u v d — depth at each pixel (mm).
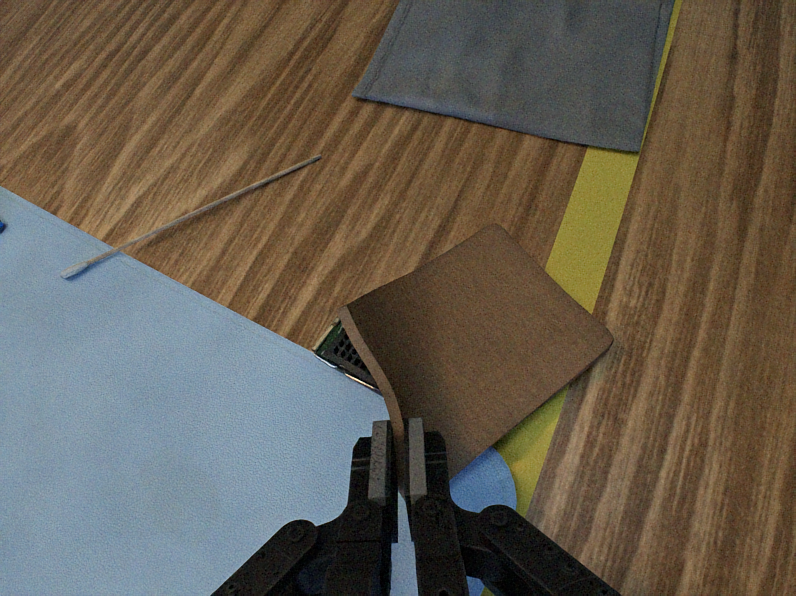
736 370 225
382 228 275
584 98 291
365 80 316
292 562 145
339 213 282
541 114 288
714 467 210
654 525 204
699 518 203
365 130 304
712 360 229
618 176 273
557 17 320
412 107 304
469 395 221
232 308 266
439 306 241
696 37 308
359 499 168
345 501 219
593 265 253
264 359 249
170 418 242
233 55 344
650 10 314
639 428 221
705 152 273
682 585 194
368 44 333
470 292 246
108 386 252
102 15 382
